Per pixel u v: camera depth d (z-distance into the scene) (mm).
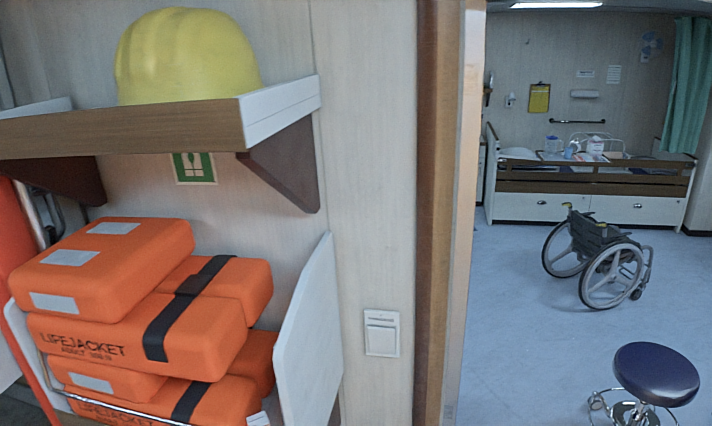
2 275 687
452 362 911
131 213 874
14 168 642
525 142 4736
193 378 613
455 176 671
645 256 3496
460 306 844
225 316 637
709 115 3376
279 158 544
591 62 4200
